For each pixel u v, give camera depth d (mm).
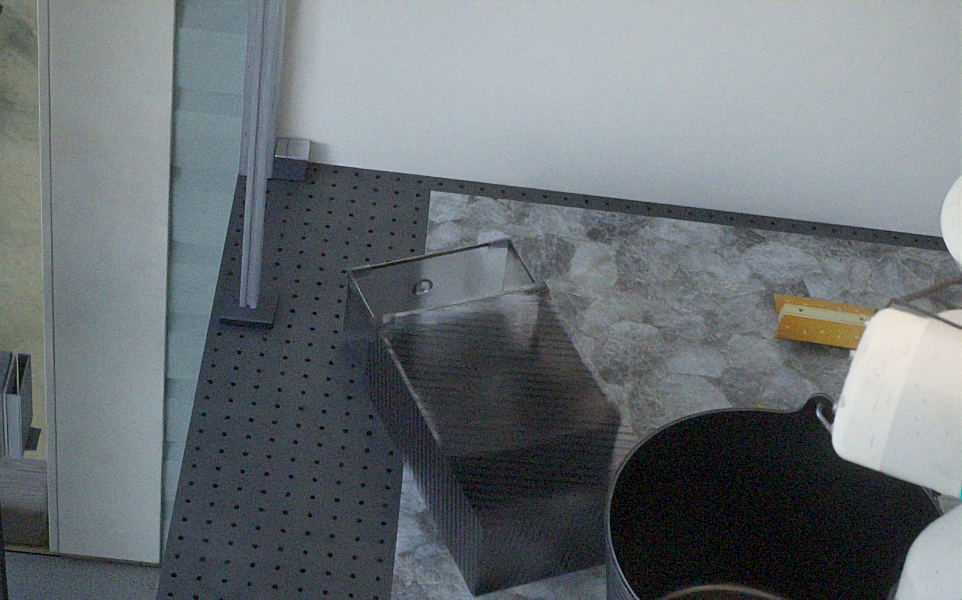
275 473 2399
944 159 2720
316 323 2570
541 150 2743
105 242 2956
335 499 2384
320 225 2692
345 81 2687
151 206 2912
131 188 2893
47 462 3247
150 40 2734
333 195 2733
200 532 2328
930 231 2797
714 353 2604
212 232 2957
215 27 2740
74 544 3363
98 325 3058
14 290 3804
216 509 2353
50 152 2860
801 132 2704
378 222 2707
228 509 2355
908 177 2742
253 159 2414
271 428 2445
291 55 2666
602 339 2601
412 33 2636
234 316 2547
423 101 2702
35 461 3412
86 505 3304
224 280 2605
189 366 3124
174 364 3122
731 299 2675
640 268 2697
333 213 2710
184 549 2309
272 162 2725
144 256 2970
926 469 1392
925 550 1444
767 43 2619
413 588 2304
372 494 2392
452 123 2722
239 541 2325
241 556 2311
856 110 2678
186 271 3006
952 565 1422
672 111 2693
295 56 2666
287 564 2310
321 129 2738
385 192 2748
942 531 1444
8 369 2830
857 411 1391
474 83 2680
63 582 3365
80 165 2870
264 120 2378
